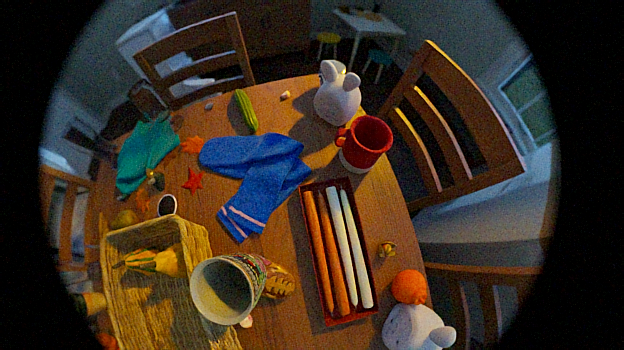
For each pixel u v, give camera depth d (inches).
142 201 13.72
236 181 14.40
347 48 69.89
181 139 16.35
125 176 13.21
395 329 8.03
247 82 23.53
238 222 12.50
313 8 56.82
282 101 17.62
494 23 18.22
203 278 7.13
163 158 15.47
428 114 15.37
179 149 15.88
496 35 19.57
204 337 9.10
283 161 13.72
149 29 21.92
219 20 14.38
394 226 12.62
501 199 15.18
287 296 10.24
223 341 7.42
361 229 11.84
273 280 10.23
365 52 68.87
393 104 19.85
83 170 46.45
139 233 9.95
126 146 14.71
